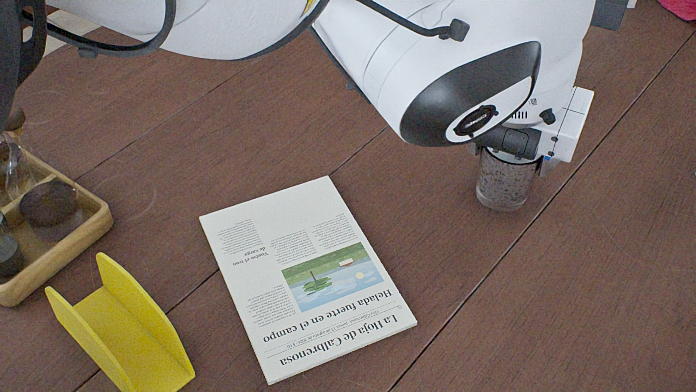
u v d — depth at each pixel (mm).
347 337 643
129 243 721
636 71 929
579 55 533
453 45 444
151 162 800
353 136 835
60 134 829
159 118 851
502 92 460
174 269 699
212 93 884
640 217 756
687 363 638
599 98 890
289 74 912
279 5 281
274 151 815
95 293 672
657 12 1024
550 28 460
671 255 722
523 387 619
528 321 665
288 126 845
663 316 672
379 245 724
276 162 803
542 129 602
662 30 994
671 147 831
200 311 667
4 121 181
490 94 453
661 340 654
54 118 847
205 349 640
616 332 659
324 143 826
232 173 790
